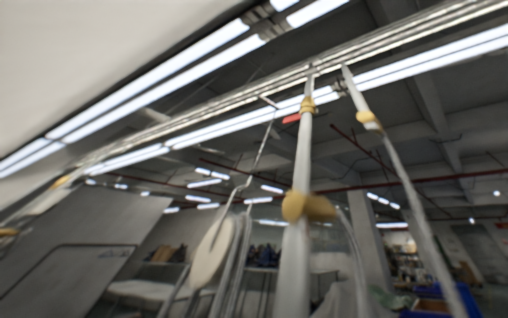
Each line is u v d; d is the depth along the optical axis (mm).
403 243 11186
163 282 5546
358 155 4512
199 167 4073
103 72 226
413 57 488
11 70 107
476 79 2439
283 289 107
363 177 5344
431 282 4679
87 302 1831
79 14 89
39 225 1862
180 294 2832
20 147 661
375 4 1442
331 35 1930
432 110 2348
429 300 2766
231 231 237
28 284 1658
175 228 7328
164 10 138
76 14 88
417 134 2991
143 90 458
